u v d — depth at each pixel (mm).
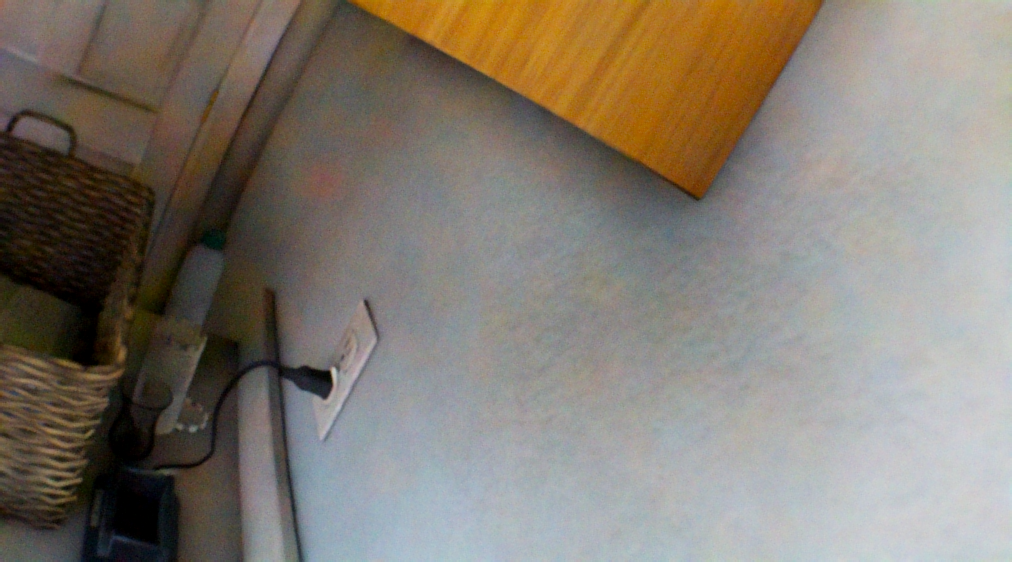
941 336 182
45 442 448
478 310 423
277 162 1376
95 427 472
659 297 294
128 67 1473
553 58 237
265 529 576
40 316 589
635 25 241
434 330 465
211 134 1624
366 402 522
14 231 697
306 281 804
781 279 242
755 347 242
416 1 211
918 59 216
